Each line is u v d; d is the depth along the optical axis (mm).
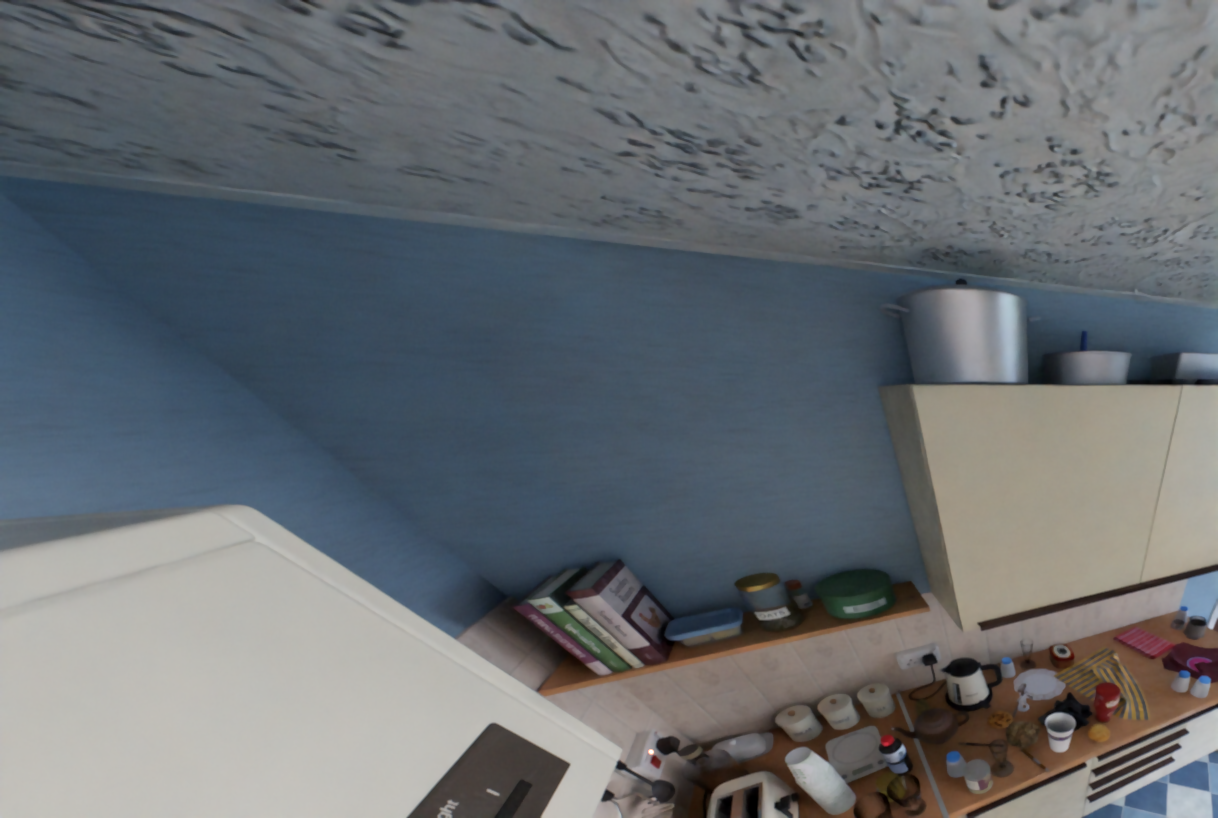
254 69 284
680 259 642
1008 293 670
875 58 277
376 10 241
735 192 460
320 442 599
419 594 652
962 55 275
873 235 587
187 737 89
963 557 904
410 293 556
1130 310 1007
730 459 834
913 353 739
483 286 578
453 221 527
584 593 713
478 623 720
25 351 394
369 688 123
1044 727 1341
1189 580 1933
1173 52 273
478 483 696
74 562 85
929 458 732
